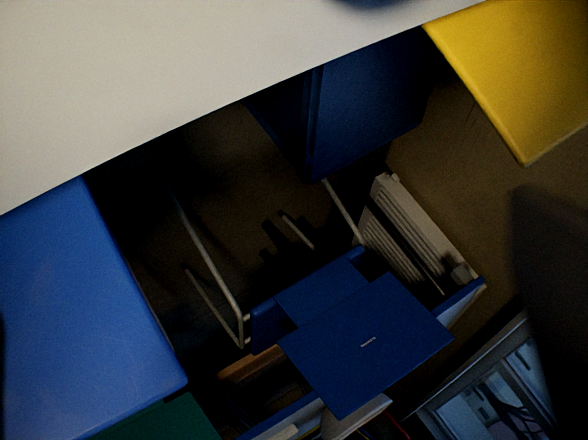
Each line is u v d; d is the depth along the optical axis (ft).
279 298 5.300
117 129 0.939
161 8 0.796
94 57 0.790
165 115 0.988
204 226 6.725
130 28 0.790
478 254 6.820
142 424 4.403
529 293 0.241
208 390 6.489
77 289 1.212
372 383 4.680
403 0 1.133
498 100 1.581
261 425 4.719
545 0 1.782
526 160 1.542
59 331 1.169
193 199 6.130
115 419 1.143
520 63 1.651
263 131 5.930
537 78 1.648
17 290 1.171
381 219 6.166
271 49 1.020
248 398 11.374
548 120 1.605
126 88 0.880
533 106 1.607
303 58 1.097
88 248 1.250
